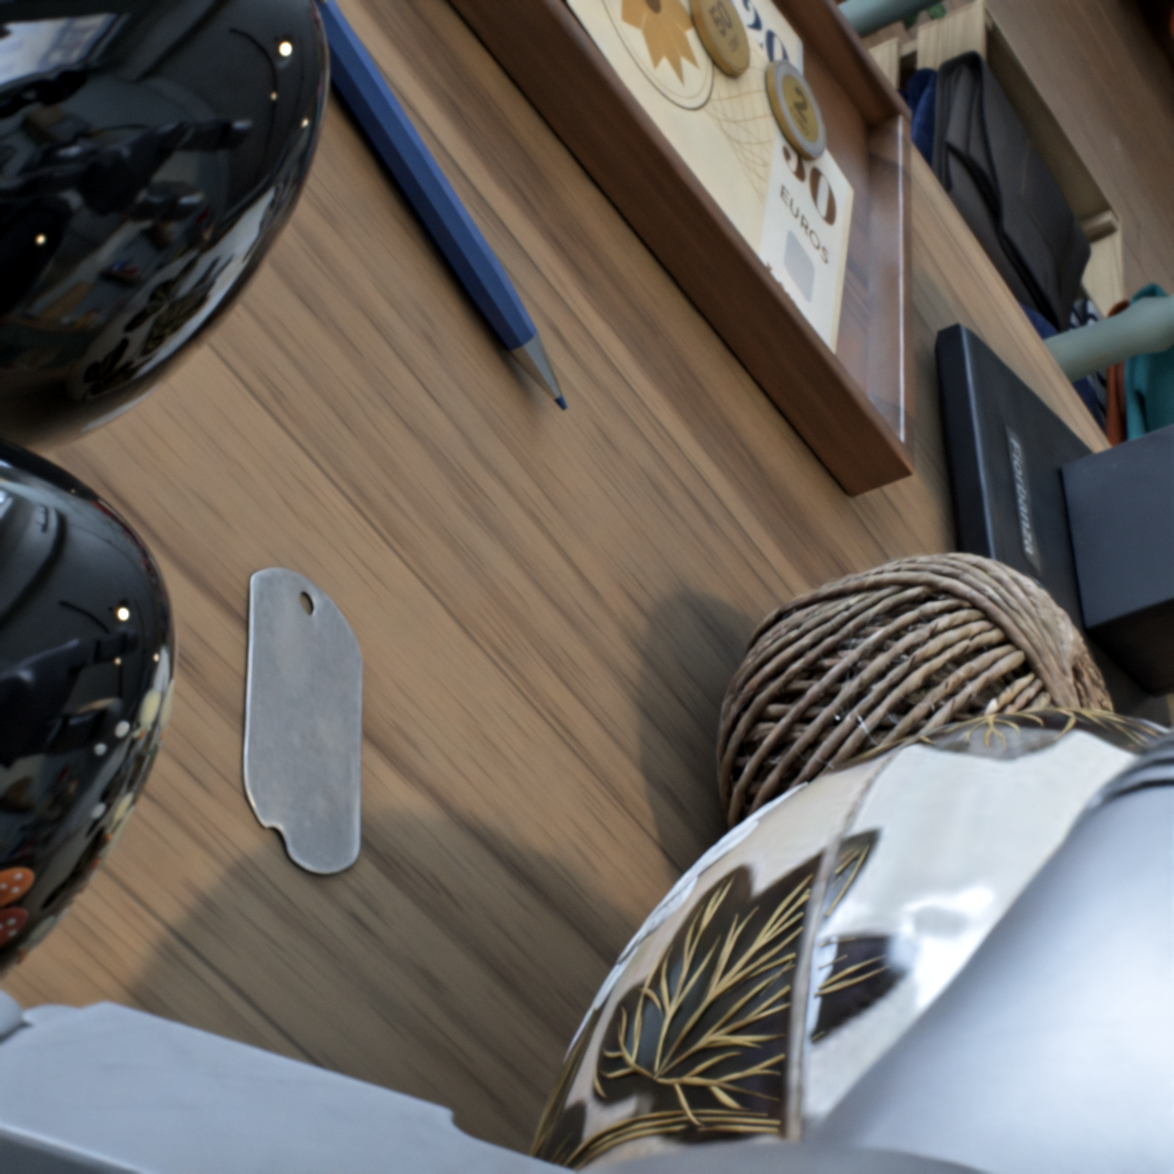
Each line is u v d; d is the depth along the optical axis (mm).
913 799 386
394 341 507
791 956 366
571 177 594
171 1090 139
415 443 502
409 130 520
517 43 575
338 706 452
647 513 574
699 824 549
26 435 297
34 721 224
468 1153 142
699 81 646
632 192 603
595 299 585
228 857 415
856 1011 353
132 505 423
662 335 608
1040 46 4540
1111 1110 119
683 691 562
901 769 399
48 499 230
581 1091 386
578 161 600
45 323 283
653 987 385
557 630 525
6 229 277
